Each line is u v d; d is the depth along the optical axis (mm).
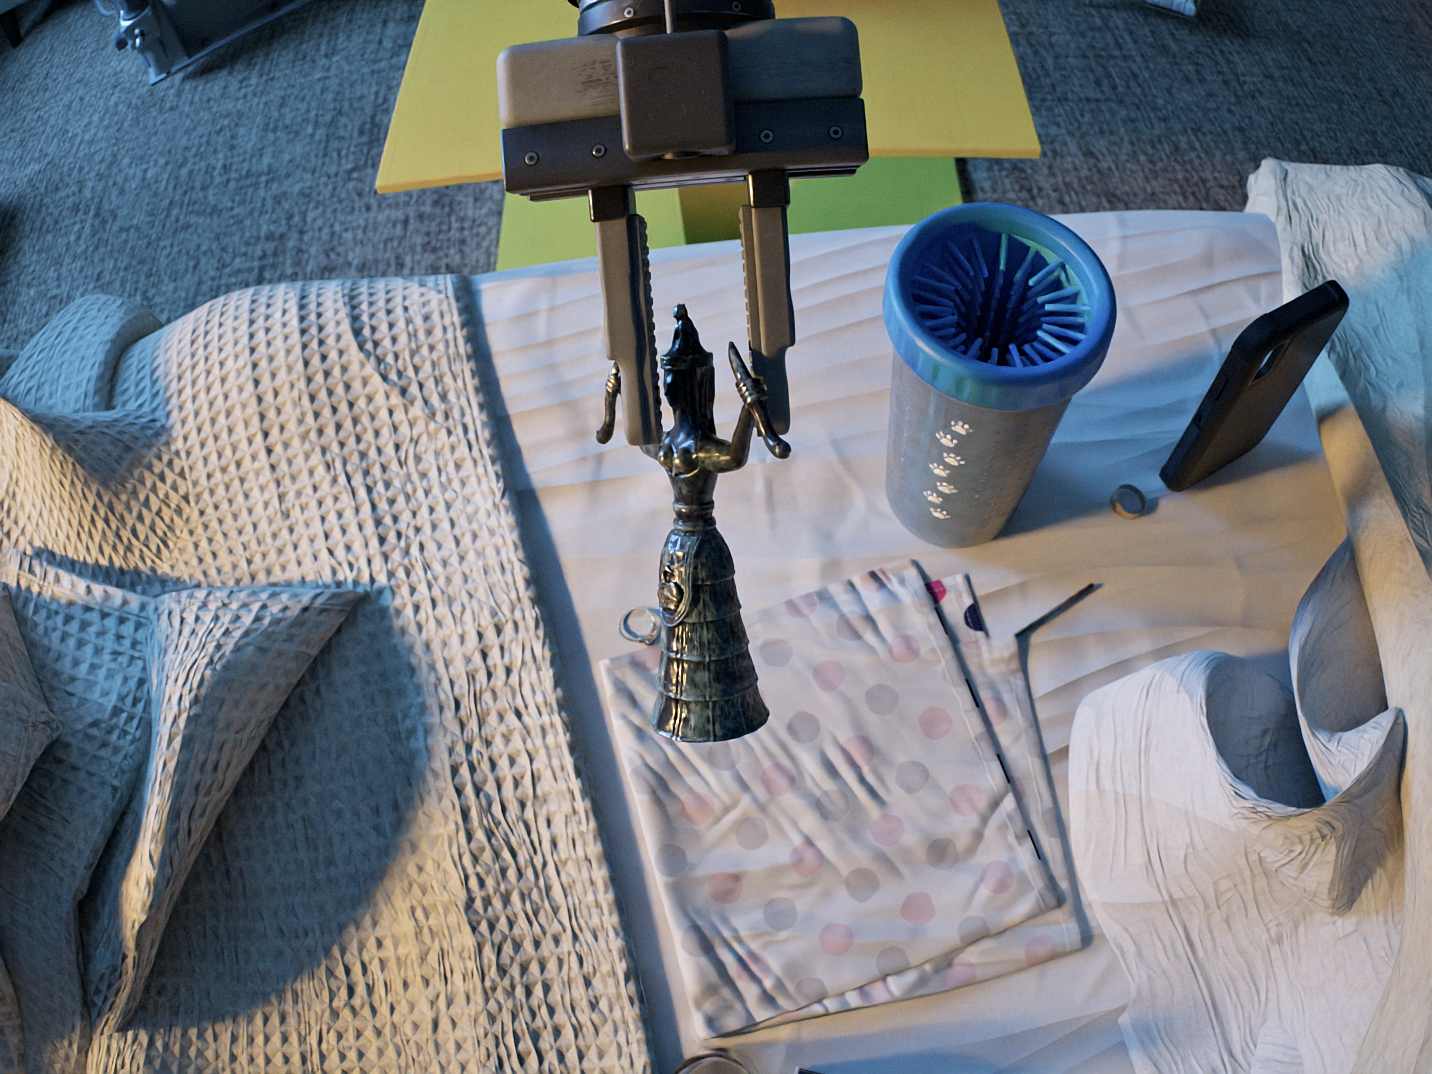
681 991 497
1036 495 586
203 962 500
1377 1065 340
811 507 591
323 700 559
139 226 1534
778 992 490
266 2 1733
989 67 814
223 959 502
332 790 539
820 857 515
